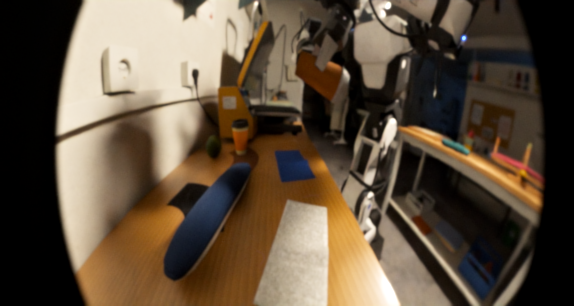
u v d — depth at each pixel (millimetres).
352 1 224
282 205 326
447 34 155
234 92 605
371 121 649
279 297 155
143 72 222
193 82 446
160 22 243
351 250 227
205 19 496
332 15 230
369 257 211
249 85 848
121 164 170
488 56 1110
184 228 158
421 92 3191
